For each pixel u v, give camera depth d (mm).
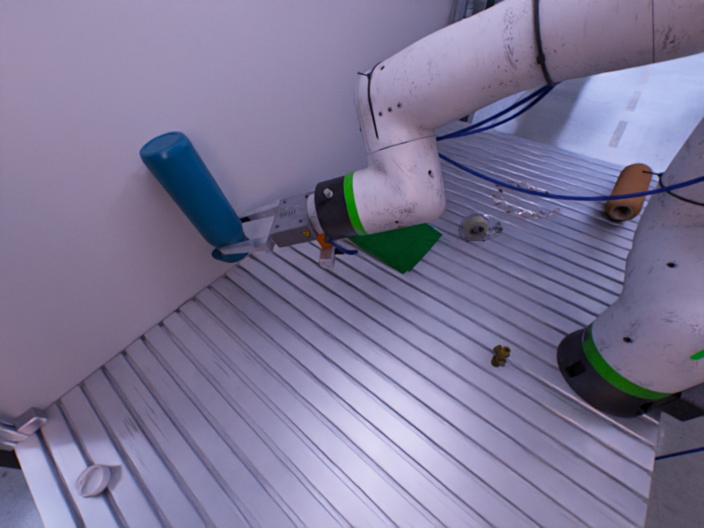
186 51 446
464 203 847
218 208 496
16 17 309
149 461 468
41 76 343
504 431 476
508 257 711
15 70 326
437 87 334
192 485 445
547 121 2849
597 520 400
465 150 1037
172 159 415
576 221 781
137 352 590
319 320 621
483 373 536
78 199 426
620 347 419
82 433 497
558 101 3132
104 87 392
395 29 787
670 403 449
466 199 858
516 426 479
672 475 1059
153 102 443
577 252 717
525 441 465
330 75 688
